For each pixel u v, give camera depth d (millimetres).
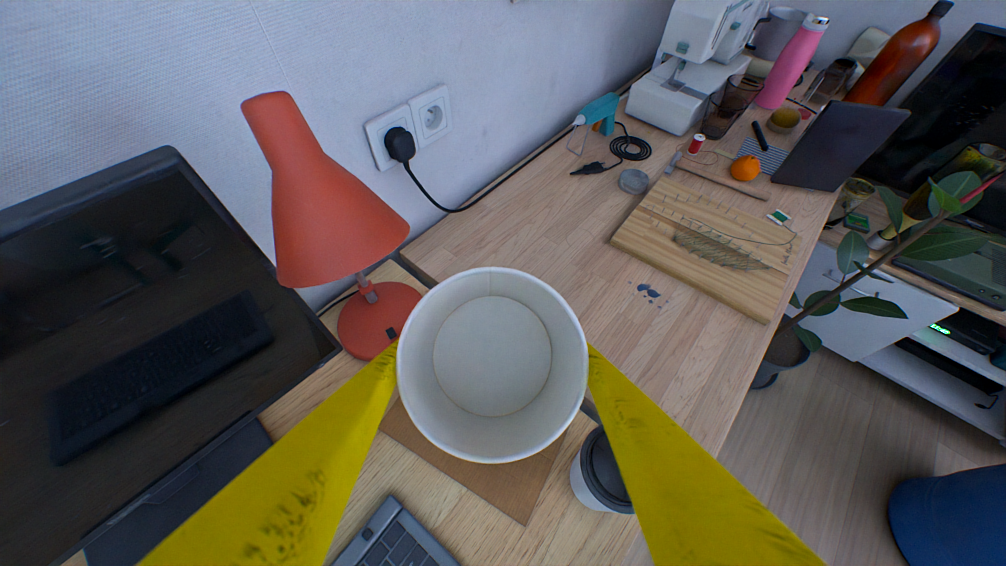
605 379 153
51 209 201
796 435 1211
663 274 671
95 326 247
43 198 204
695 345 588
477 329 222
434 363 218
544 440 163
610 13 837
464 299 216
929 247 816
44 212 200
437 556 415
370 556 413
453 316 223
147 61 313
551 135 937
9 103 269
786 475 1141
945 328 1078
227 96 370
